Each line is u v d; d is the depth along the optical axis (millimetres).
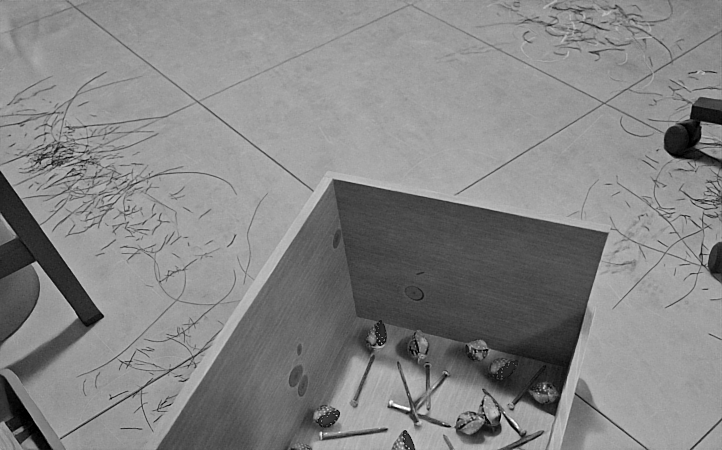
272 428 739
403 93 1266
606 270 979
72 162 1173
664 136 1125
